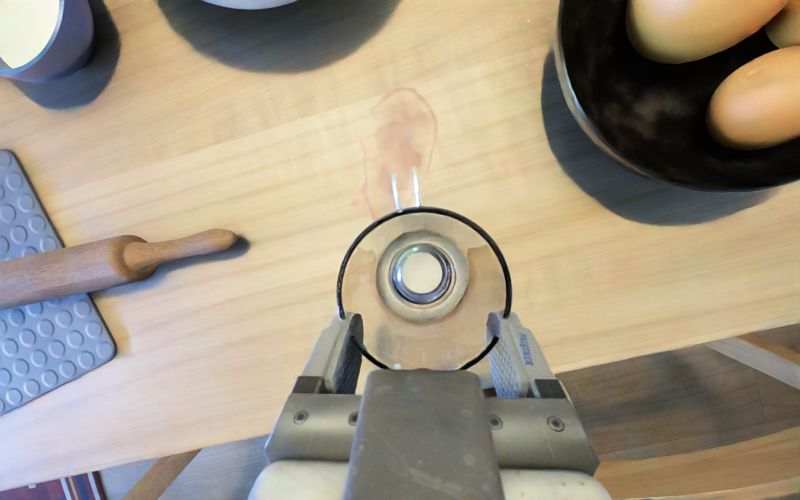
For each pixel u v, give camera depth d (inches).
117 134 9.59
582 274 8.88
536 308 9.04
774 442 11.60
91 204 9.82
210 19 9.13
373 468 2.35
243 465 42.48
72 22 8.03
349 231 9.28
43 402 10.45
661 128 7.63
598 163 8.64
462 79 8.74
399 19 8.75
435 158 8.95
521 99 8.66
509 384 4.85
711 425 37.59
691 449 37.97
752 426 37.26
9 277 8.44
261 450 42.12
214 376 9.93
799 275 8.47
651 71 7.60
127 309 9.98
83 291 8.85
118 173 9.68
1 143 9.89
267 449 3.36
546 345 9.10
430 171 8.98
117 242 8.43
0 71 7.92
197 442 10.14
